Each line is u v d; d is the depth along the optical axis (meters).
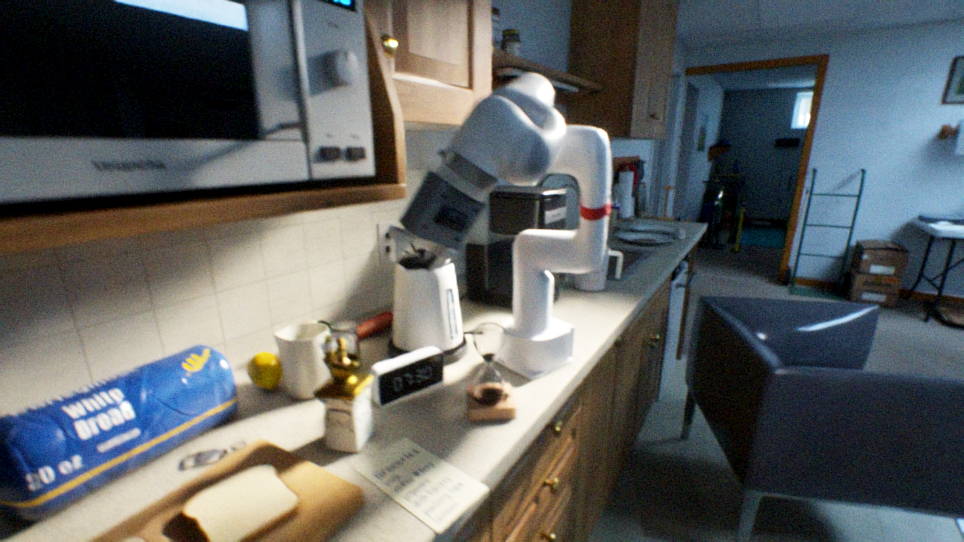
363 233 1.176
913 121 3.760
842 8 3.205
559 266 0.839
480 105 0.523
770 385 1.296
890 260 3.725
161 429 0.639
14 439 0.516
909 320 3.520
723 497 1.756
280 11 0.491
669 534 1.591
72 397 0.590
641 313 1.601
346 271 1.146
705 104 6.125
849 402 1.261
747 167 8.080
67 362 0.696
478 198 0.558
